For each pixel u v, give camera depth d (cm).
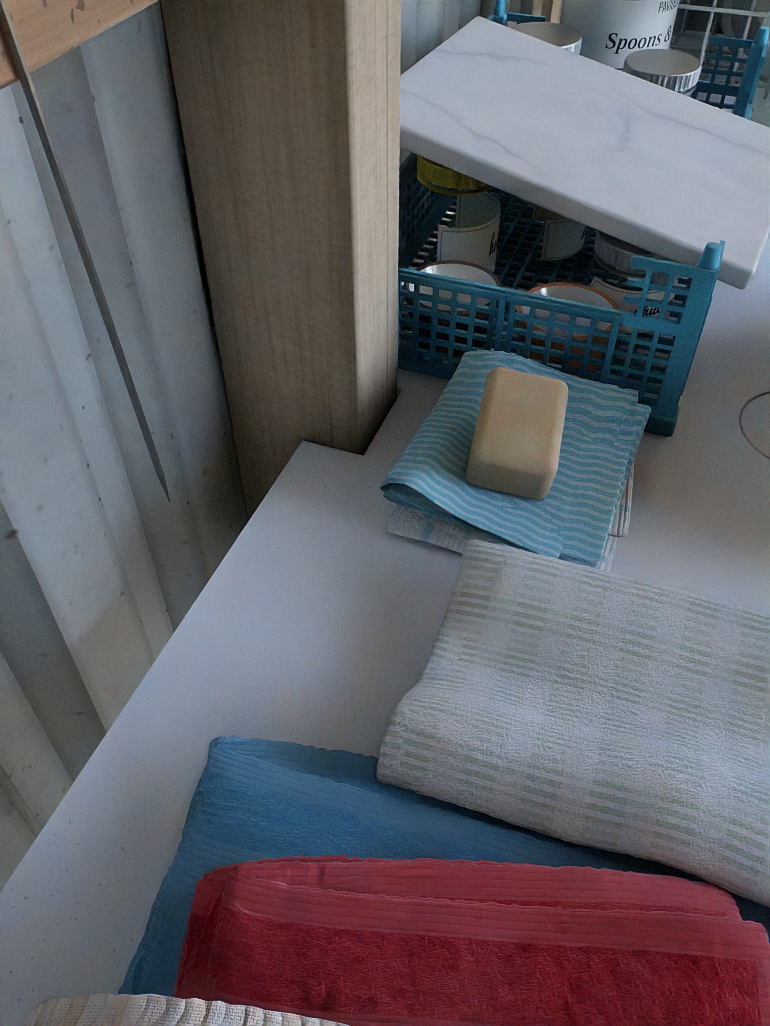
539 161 56.9
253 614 46.3
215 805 36.9
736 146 63.9
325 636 45.3
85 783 39.7
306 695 42.9
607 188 56.2
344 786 37.2
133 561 55.7
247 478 61.0
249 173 44.1
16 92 36.5
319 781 37.5
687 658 40.8
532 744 36.0
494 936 30.7
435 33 78.6
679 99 67.5
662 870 35.1
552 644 41.8
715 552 49.4
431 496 47.6
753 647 40.7
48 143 28.9
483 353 54.6
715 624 41.5
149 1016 23.2
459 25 82.5
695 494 52.6
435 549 49.5
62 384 44.4
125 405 48.9
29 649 45.8
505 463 46.5
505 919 31.1
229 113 42.3
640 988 29.4
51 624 45.0
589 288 59.3
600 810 34.1
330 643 45.0
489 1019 28.9
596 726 38.2
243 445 58.7
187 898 34.3
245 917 31.0
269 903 31.3
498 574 43.8
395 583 47.8
